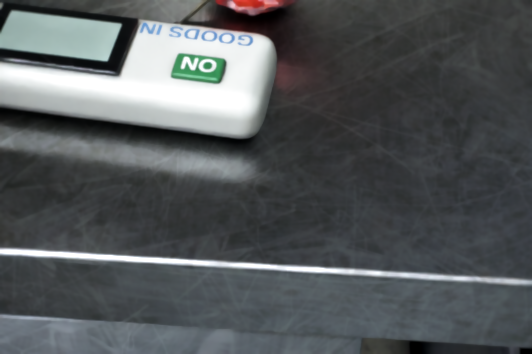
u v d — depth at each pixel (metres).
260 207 0.376
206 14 0.440
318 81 0.416
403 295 0.365
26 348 0.417
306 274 0.360
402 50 0.426
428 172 0.386
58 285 0.376
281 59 0.423
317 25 0.436
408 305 0.369
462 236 0.368
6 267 0.370
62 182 0.383
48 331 0.407
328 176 0.385
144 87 0.384
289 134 0.398
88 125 0.401
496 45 0.428
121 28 0.399
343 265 0.360
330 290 0.366
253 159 0.390
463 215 0.373
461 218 0.373
